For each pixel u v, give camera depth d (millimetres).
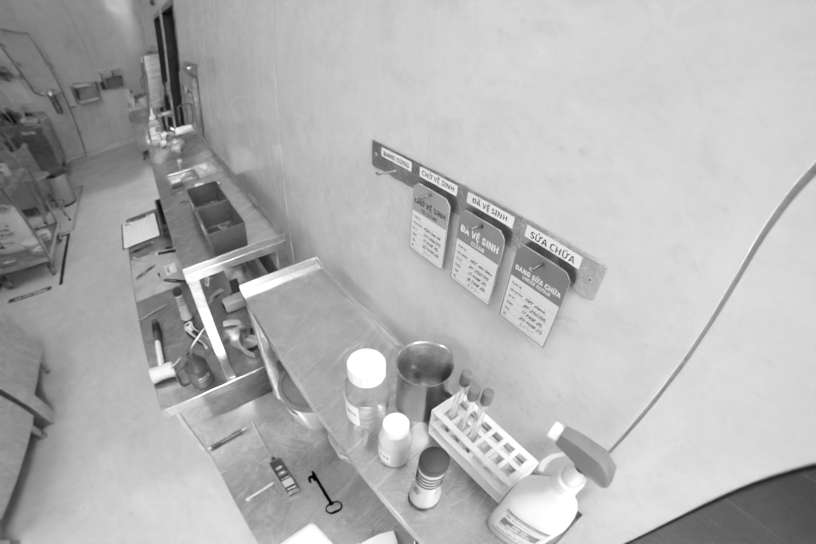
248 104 1142
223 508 1487
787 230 214
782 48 188
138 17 4696
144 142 4831
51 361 1981
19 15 4006
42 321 2256
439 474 408
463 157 495
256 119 1118
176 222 1031
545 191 412
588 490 500
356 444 571
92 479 1449
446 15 416
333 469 907
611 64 289
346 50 610
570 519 360
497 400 622
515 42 361
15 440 1369
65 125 4810
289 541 729
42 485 1404
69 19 4236
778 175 208
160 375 1030
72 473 1456
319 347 728
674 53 236
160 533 1315
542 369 512
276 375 1006
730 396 285
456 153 502
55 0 4096
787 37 186
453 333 659
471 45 409
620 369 402
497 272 502
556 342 475
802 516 264
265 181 1236
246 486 834
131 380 1995
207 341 1195
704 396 311
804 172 198
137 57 5028
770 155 208
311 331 759
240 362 1160
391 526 791
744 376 269
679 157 272
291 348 720
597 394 442
